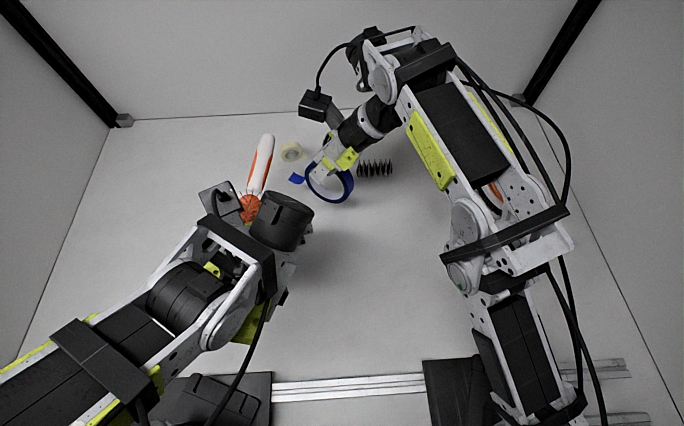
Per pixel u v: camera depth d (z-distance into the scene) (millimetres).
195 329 245
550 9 682
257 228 337
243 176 784
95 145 810
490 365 371
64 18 637
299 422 536
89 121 795
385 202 744
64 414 187
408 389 532
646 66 559
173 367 241
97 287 651
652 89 551
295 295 640
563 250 279
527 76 834
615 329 603
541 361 365
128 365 208
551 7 678
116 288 650
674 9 508
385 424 533
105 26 655
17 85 620
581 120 715
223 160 809
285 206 327
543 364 365
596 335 599
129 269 669
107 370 204
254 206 552
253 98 842
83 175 767
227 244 300
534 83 828
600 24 650
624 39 598
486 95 883
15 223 601
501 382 360
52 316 624
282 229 333
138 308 249
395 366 576
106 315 236
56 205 689
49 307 632
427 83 352
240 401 512
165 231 712
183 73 763
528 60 791
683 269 517
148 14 640
